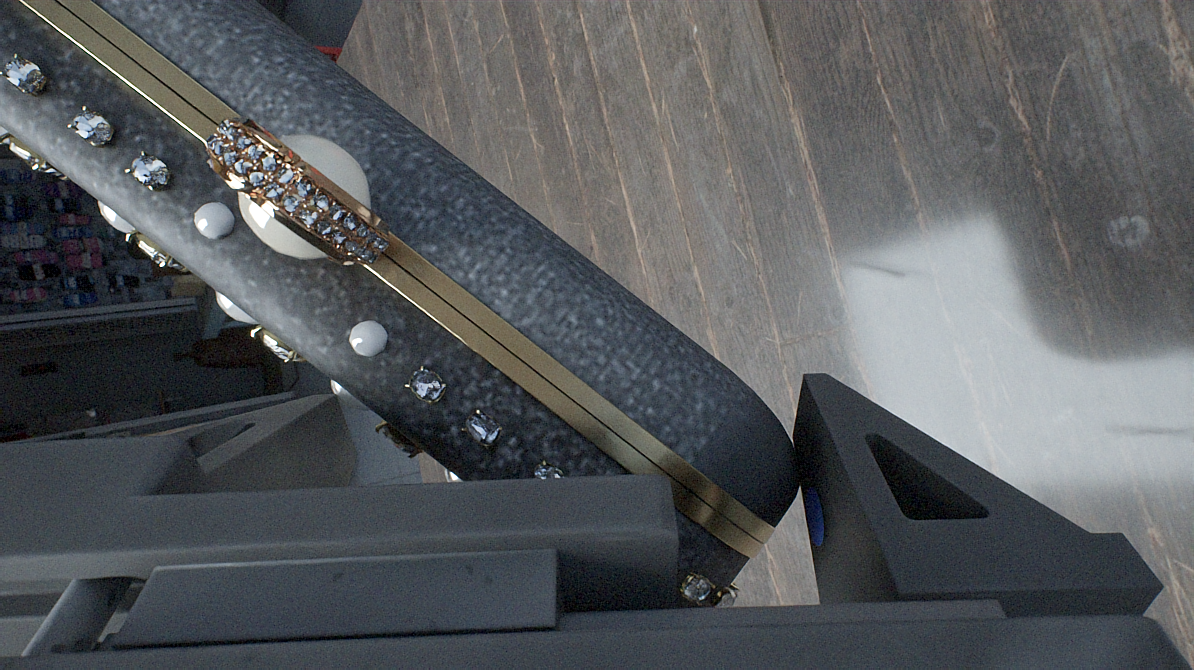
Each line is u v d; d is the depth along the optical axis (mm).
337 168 90
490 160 527
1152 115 200
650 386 110
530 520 68
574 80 424
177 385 5883
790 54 295
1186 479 205
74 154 110
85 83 110
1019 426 240
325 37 3369
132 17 110
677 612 69
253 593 66
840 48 276
